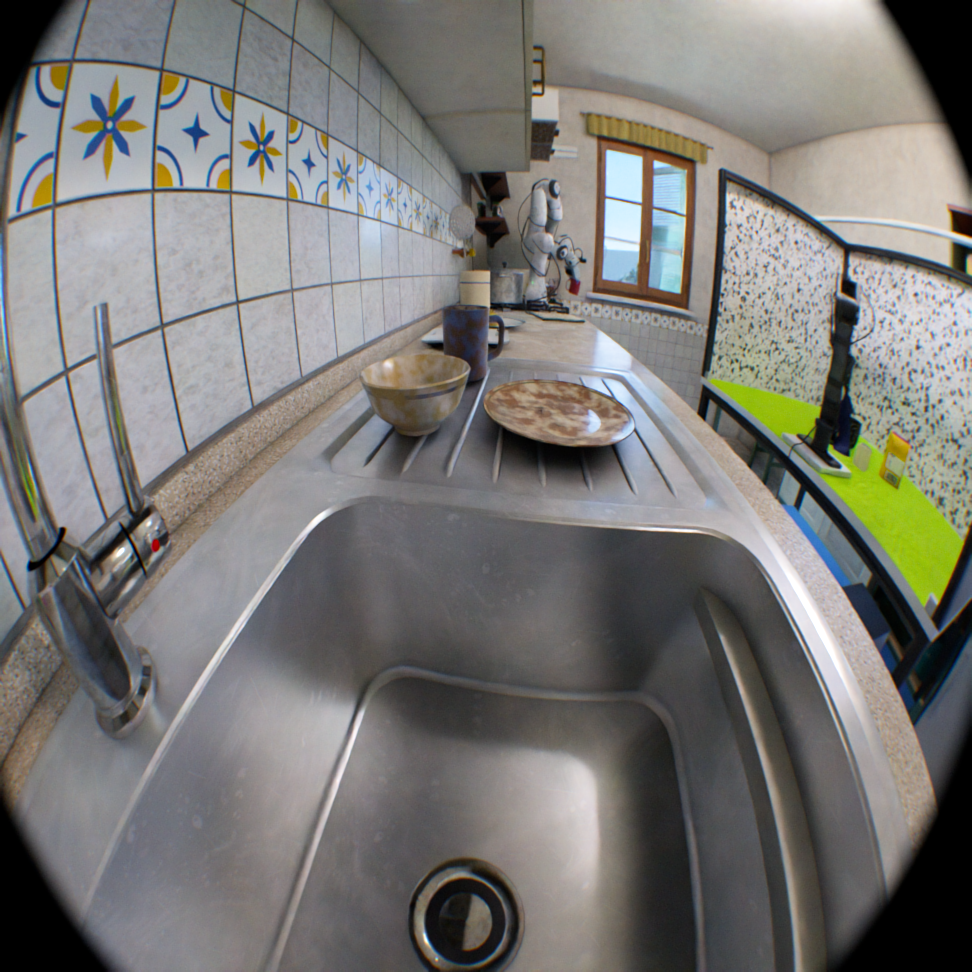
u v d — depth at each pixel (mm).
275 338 338
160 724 83
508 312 1442
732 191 925
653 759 219
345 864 157
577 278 2179
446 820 197
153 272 160
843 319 449
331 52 304
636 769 216
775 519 215
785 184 1509
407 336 775
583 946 107
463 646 288
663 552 224
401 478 287
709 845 128
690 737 207
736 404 979
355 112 411
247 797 120
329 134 362
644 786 201
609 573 237
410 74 501
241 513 225
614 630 254
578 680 281
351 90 382
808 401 1131
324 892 134
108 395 86
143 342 163
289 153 294
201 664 117
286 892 119
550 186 1758
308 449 318
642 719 254
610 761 227
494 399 406
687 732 214
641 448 338
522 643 275
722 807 135
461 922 130
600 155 2116
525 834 186
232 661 134
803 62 489
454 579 263
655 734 238
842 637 104
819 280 899
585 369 589
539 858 170
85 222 81
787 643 128
